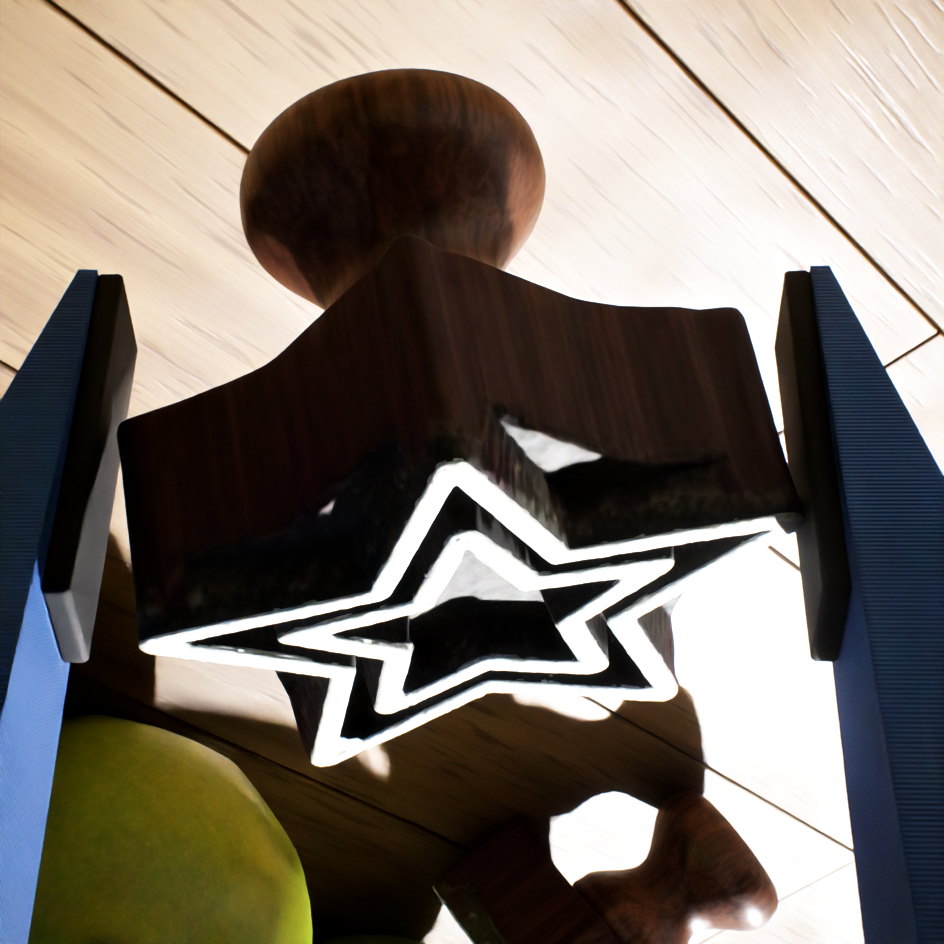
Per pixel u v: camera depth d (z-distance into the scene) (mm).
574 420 149
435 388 140
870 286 273
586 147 242
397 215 170
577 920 340
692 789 370
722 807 378
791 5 232
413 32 223
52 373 159
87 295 165
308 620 156
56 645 152
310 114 171
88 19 212
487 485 142
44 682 148
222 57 219
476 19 223
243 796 282
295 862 285
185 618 153
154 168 229
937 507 147
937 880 126
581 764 354
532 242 252
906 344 285
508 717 336
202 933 267
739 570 319
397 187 170
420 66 226
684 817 356
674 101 239
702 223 256
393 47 223
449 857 368
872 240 266
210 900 268
